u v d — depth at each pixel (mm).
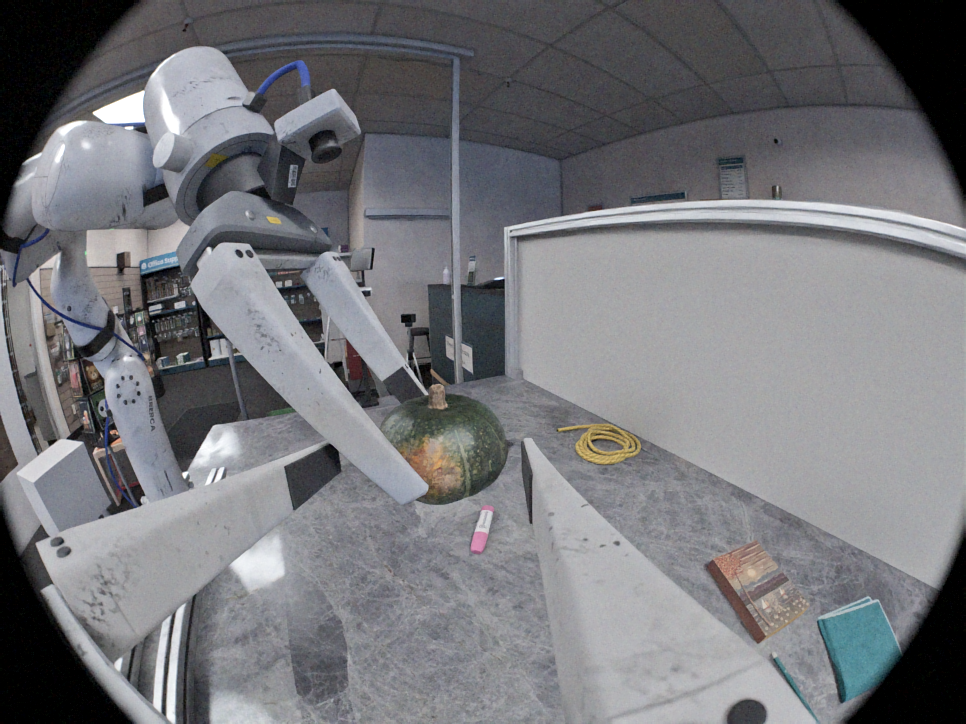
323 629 295
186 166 90
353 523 512
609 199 3578
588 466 689
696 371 630
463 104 2512
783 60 813
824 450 360
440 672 260
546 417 942
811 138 1248
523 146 3702
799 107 1200
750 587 285
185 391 3264
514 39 1467
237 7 581
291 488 98
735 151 1976
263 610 298
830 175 1235
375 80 1885
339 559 425
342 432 121
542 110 2622
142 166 96
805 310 384
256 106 107
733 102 1636
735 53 1011
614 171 3381
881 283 232
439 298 2572
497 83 2110
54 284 144
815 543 319
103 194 75
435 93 2249
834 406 344
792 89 1050
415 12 1121
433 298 2711
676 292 647
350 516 529
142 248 3303
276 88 1596
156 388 2922
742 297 503
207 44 740
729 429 563
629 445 762
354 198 4188
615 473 654
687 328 637
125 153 77
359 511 545
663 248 653
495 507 571
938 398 136
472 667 269
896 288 205
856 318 291
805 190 1505
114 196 85
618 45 1378
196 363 4262
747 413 522
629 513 526
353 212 4411
